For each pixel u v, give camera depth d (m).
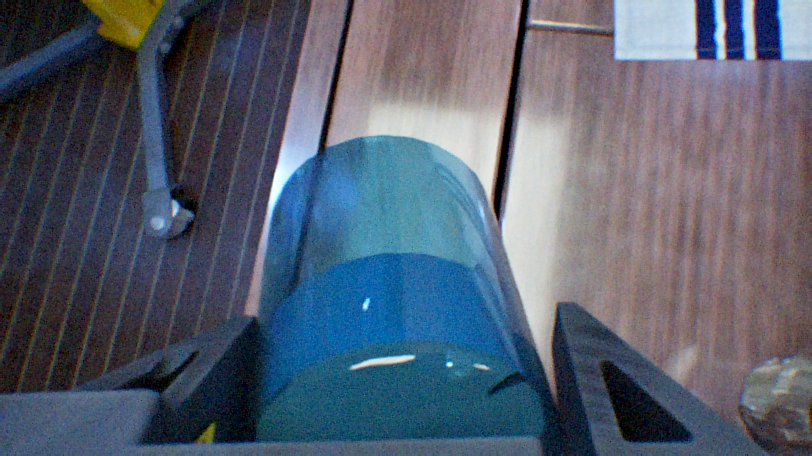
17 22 1.493
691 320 0.352
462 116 0.396
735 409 0.339
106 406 0.085
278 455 0.077
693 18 0.391
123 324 1.292
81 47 1.360
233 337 0.120
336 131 0.404
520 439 0.075
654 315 0.355
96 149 1.392
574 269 0.366
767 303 0.349
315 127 0.406
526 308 0.364
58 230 1.358
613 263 0.364
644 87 0.386
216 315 1.273
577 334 0.119
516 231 0.375
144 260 1.318
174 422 0.091
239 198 1.324
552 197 0.377
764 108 0.374
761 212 0.361
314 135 0.405
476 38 0.407
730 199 0.364
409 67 0.408
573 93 0.390
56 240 1.353
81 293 1.319
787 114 0.372
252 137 1.353
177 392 0.098
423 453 0.075
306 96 0.412
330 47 0.418
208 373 0.105
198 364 0.108
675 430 0.104
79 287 1.322
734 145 0.371
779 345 0.344
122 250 1.330
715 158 0.371
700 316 0.352
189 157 1.360
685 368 0.347
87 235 1.347
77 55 1.375
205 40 1.421
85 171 1.382
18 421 0.085
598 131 0.383
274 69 1.383
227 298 1.278
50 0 1.496
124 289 1.309
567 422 0.122
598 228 0.370
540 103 0.392
